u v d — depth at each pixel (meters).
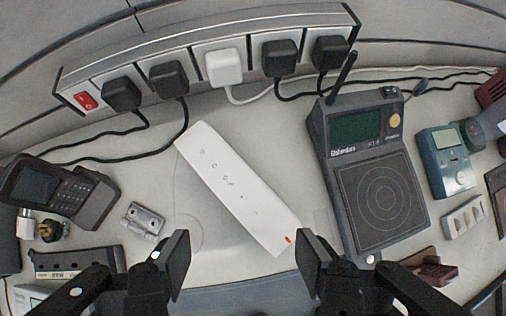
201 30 0.191
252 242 0.256
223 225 0.264
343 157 0.260
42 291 0.198
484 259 0.221
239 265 0.247
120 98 0.196
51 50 0.171
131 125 0.313
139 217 0.261
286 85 0.327
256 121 0.308
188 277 0.243
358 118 0.243
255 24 0.191
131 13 0.175
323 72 0.240
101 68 0.184
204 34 0.189
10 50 0.135
